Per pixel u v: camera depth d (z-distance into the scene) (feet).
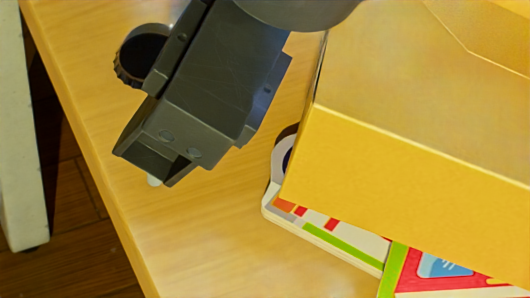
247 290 1.993
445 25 1.857
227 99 1.572
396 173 1.802
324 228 2.031
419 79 1.804
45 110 5.251
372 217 1.894
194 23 1.648
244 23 1.628
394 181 1.817
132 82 2.185
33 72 5.350
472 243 1.887
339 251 2.015
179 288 1.991
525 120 1.820
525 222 1.819
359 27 1.822
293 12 1.620
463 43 1.851
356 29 1.818
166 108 1.549
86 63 2.212
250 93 1.588
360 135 1.756
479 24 1.879
